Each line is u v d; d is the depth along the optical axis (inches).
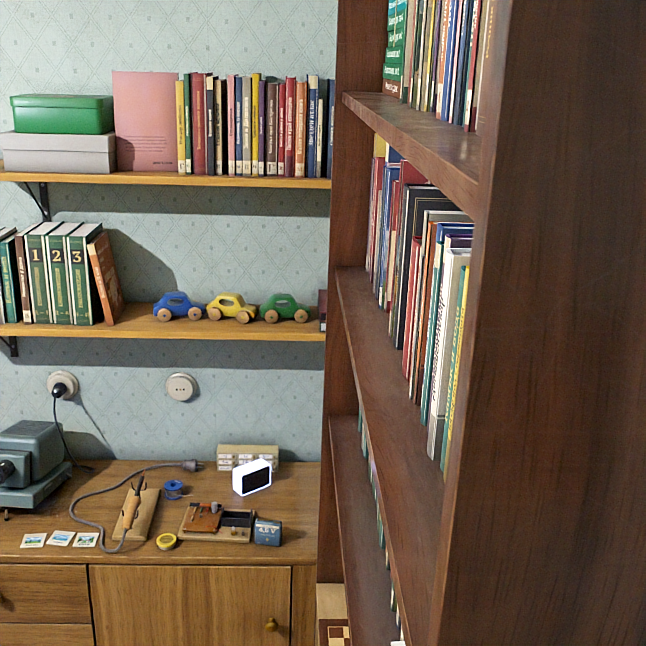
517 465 11.96
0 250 64.10
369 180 50.30
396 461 27.06
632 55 9.75
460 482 12.03
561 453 11.91
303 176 62.37
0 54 64.66
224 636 66.92
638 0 9.50
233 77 59.41
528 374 11.38
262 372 76.56
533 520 12.36
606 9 9.53
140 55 65.14
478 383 11.40
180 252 71.69
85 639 66.52
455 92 24.84
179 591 64.93
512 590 12.87
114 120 67.05
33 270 64.83
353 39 47.03
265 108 60.72
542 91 9.87
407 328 33.53
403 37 38.72
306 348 75.78
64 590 64.47
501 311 10.99
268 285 73.22
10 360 75.08
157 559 63.72
